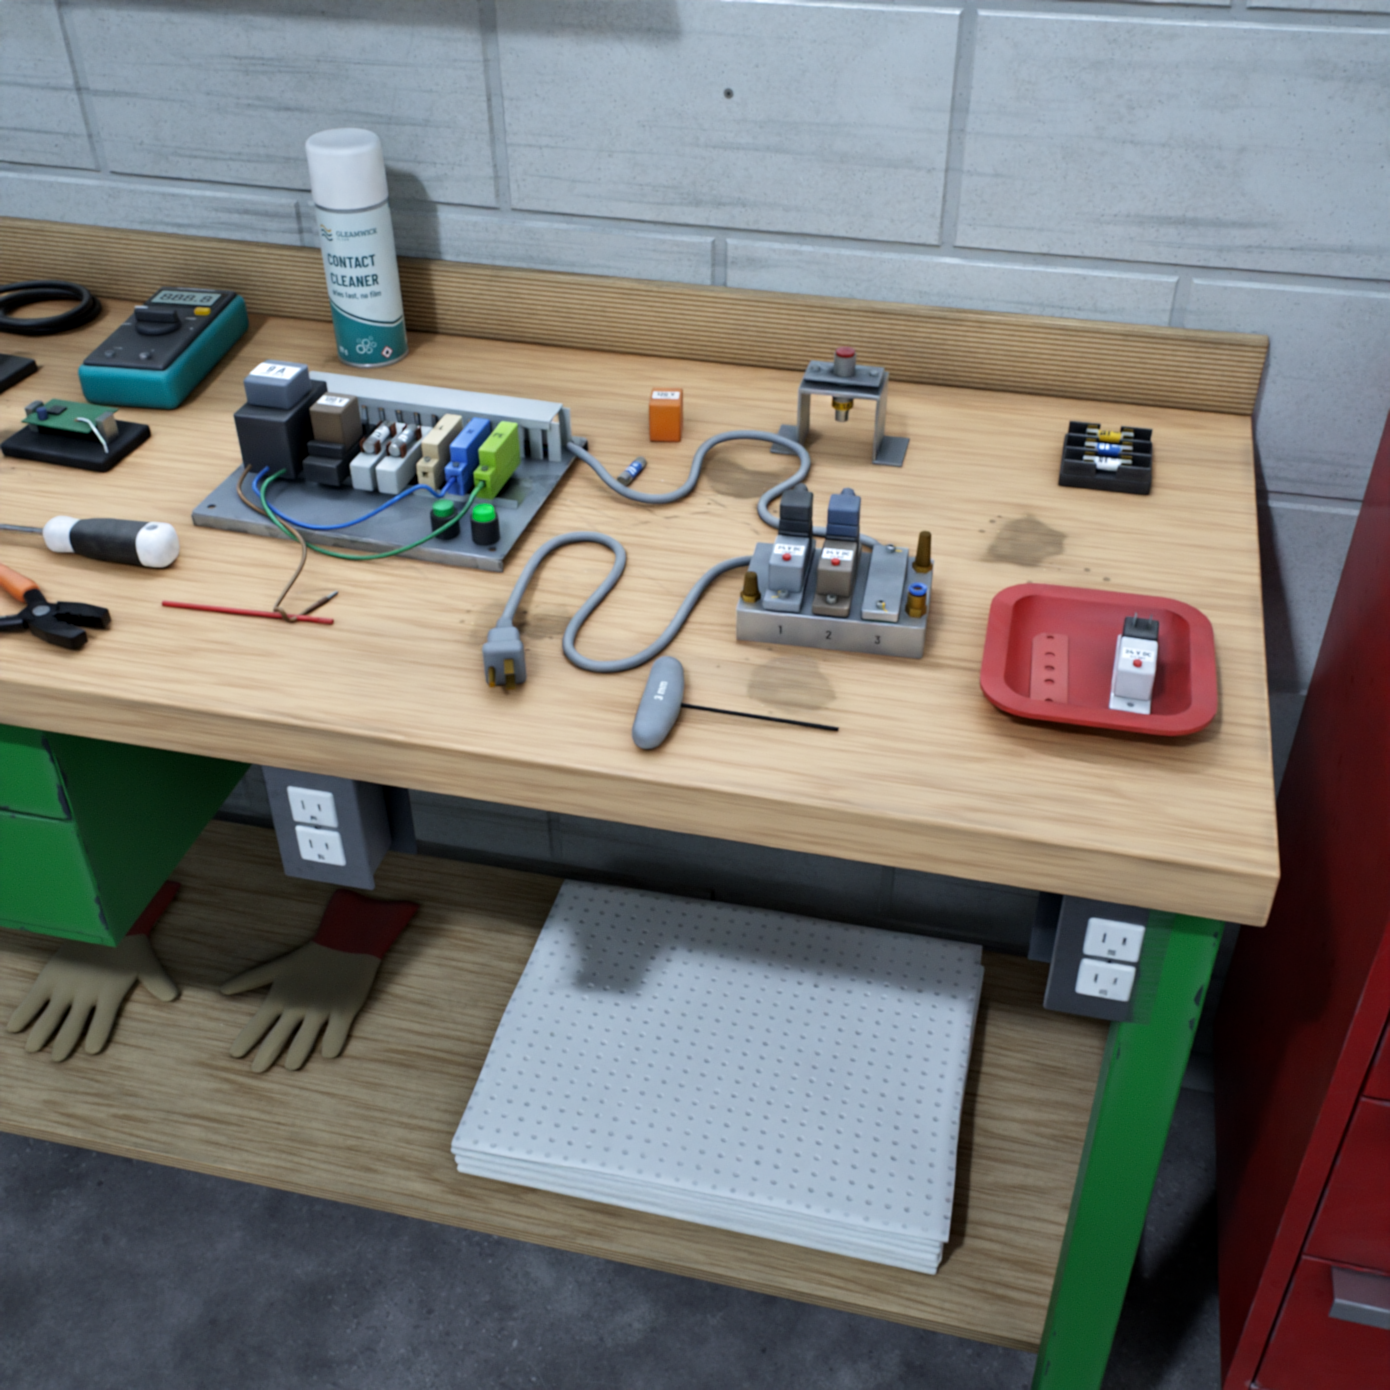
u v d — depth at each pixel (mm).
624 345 1494
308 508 1250
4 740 1205
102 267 1582
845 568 1093
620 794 1020
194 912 1873
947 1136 1548
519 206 1457
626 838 1906
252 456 1268
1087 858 959
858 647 1110
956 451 1345
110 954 1804
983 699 1069
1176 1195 1814
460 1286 1725
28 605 1140
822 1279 1486
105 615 1132
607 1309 1703
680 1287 1723
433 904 1881
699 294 1445
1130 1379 1639
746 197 1401
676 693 1048
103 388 1401
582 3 1337
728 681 1086
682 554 1217
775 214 1404
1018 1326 1448
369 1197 1560
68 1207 1809
